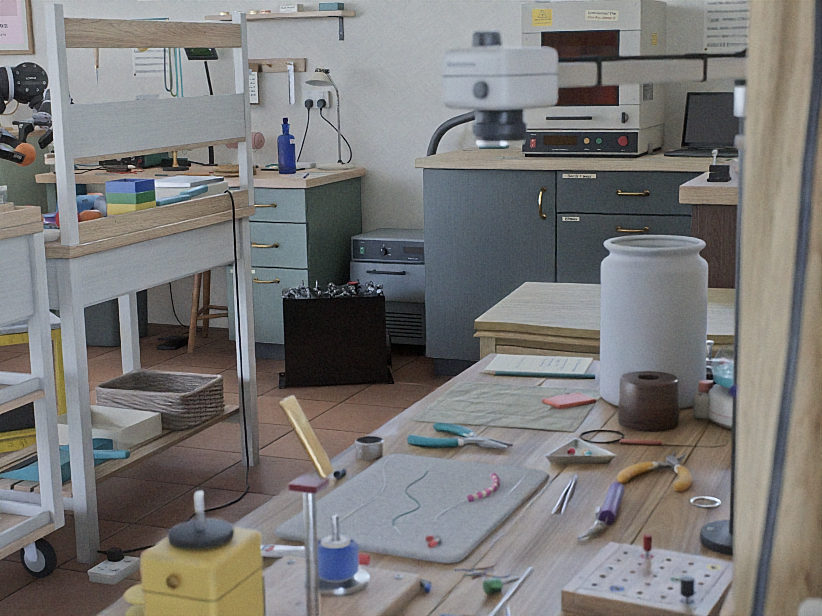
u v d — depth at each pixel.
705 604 1.065
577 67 0.992
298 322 4.913
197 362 5.412
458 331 4.977
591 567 1.147
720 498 1.376
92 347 5.741
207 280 5.787
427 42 5.473
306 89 5.722
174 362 5.421
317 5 5.631
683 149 4.837
